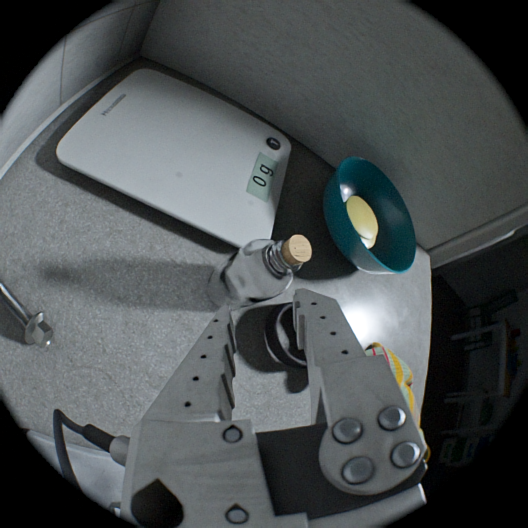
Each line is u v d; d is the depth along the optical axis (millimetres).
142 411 159
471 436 1655
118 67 236
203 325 207
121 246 192
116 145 195
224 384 76
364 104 269
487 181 273
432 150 283
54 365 135
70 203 177
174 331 194
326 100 282
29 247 148
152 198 199
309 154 350
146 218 210
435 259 477
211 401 64
